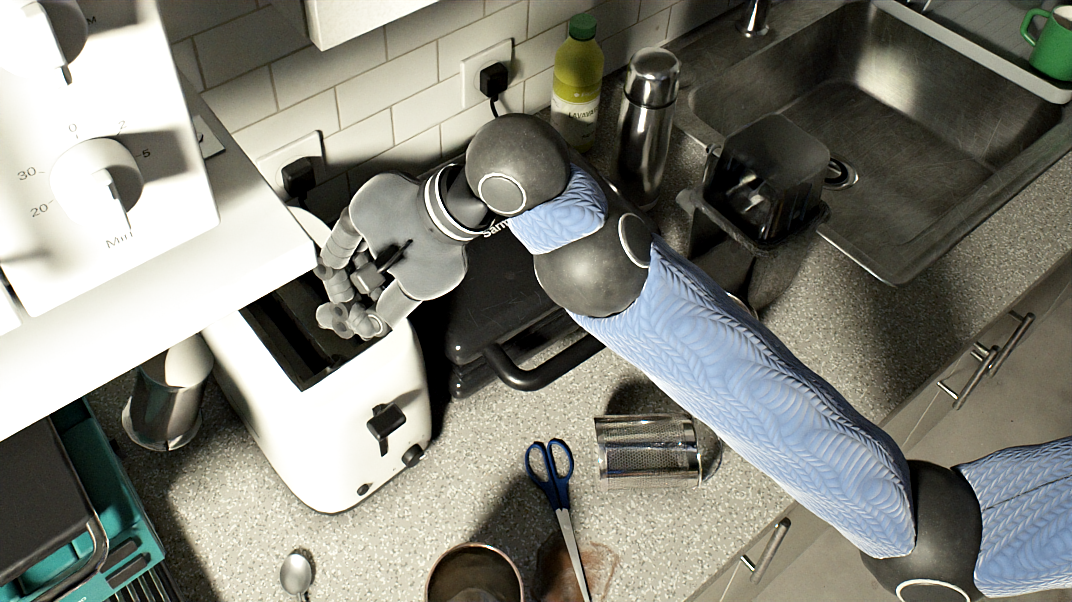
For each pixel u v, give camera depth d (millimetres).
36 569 668
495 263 1022
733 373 681
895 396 1023
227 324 886
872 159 1526
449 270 721
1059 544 692
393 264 724
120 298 510
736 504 937
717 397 686
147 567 738
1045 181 1259
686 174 1279
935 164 1516
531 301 986
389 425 835
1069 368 2035
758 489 948
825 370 1049
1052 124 1382
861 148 1546
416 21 1116
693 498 942
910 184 1484
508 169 633
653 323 661
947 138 1554
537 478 960
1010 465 758
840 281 1140
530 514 932
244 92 1012
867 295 1124
